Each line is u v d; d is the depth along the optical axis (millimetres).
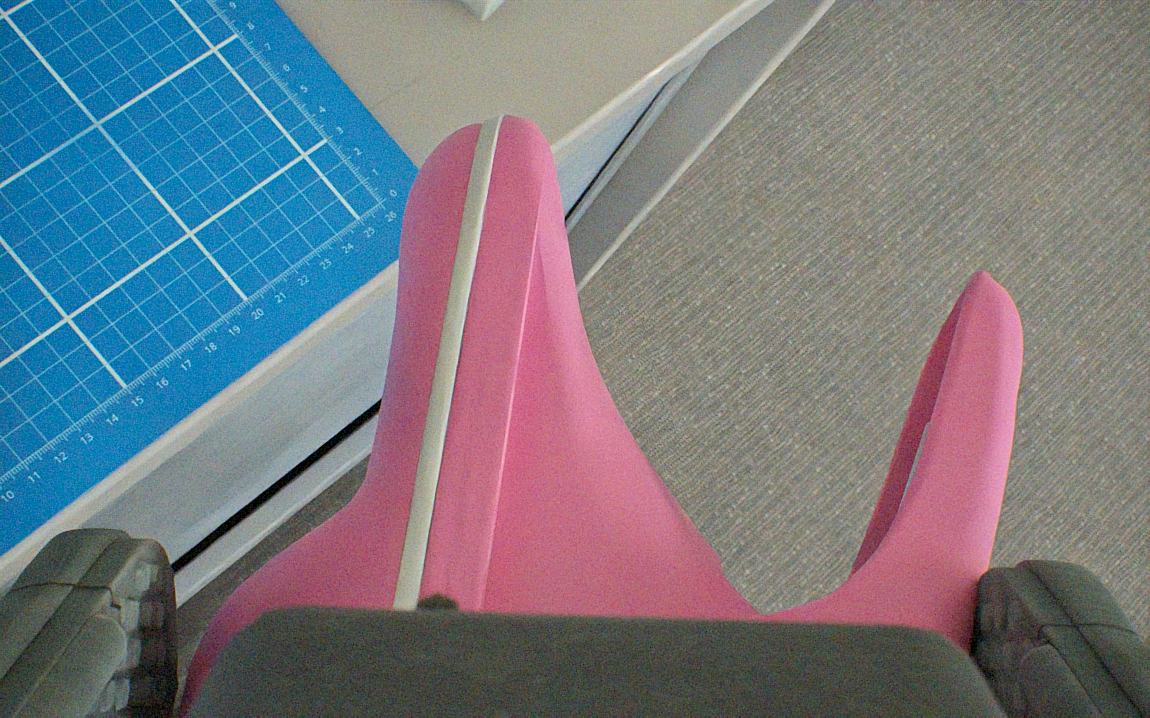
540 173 174
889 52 1436
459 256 167
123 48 514
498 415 157
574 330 169
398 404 160
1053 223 1437
